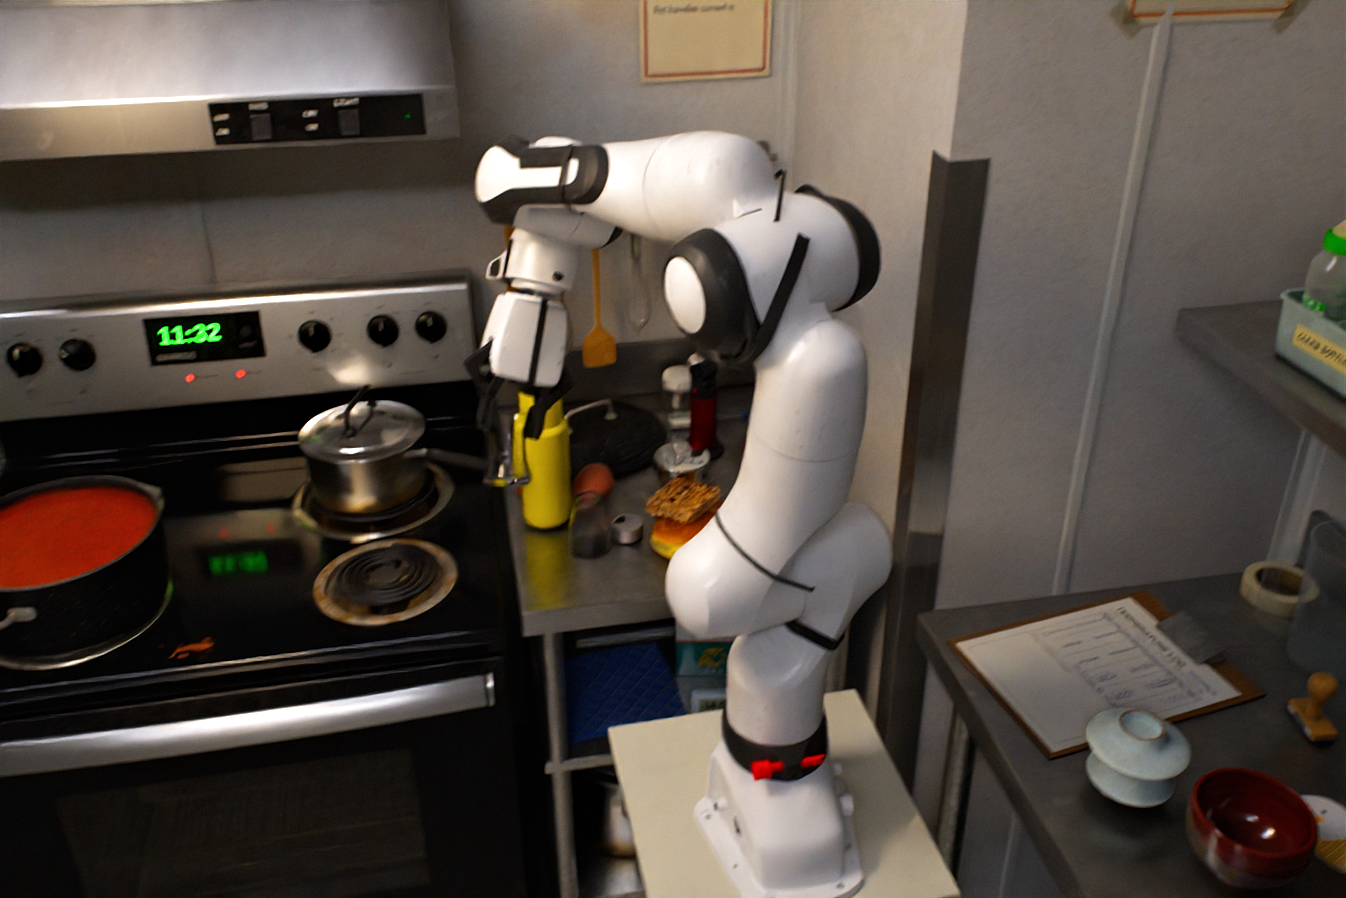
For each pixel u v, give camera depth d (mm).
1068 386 1611
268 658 1592
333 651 1605
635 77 1970
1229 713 1499
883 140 1632
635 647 2068
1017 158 1442
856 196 1759
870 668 1904
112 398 1948
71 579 1519
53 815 1646
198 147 1466
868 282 1153
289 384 1993
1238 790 1315
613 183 1240
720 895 1345
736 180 1135
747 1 1942
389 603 1668
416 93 1483
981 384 1583
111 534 1635
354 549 1793
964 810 1771
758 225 1101
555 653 1752
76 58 1437
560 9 1899
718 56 1974
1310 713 1464
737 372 2241
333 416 1872
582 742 1886
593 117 1987
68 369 1922
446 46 1506
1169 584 1726
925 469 1628
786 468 1142
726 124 2035
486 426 1511
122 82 1434
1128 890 1270
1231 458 1723
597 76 1957
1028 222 1485
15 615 1517
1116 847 1319
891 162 1611
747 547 1203
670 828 1427
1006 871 2052
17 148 1428
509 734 1734
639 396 2217
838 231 1126
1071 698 1517
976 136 1419
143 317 1920
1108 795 1349
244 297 1942
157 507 1663
